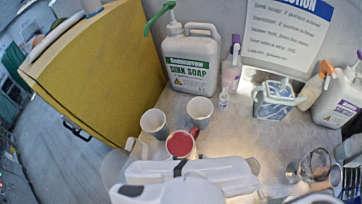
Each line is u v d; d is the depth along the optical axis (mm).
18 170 998
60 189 1122
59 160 1370
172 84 558
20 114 2322
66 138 1567
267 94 367
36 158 1415
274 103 361
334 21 182
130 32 419
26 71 260
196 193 102
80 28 281
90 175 1232
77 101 299
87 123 343
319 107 353
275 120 431
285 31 325
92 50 306
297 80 430
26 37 3959
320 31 243
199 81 478
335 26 191
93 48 307
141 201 101
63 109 263
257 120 454
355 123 285
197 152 431
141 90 571
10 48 1468
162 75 715
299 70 403
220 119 484
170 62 453
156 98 711
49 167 1312
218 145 432
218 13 390
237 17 374
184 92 580
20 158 1436
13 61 1663
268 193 308
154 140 478
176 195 100
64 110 266
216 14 396
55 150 1471
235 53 378
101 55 340
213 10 387
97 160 1333
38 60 260
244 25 387
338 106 257
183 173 168
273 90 355
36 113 2092
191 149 345
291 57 384
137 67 509
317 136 355
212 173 175
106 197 1081
